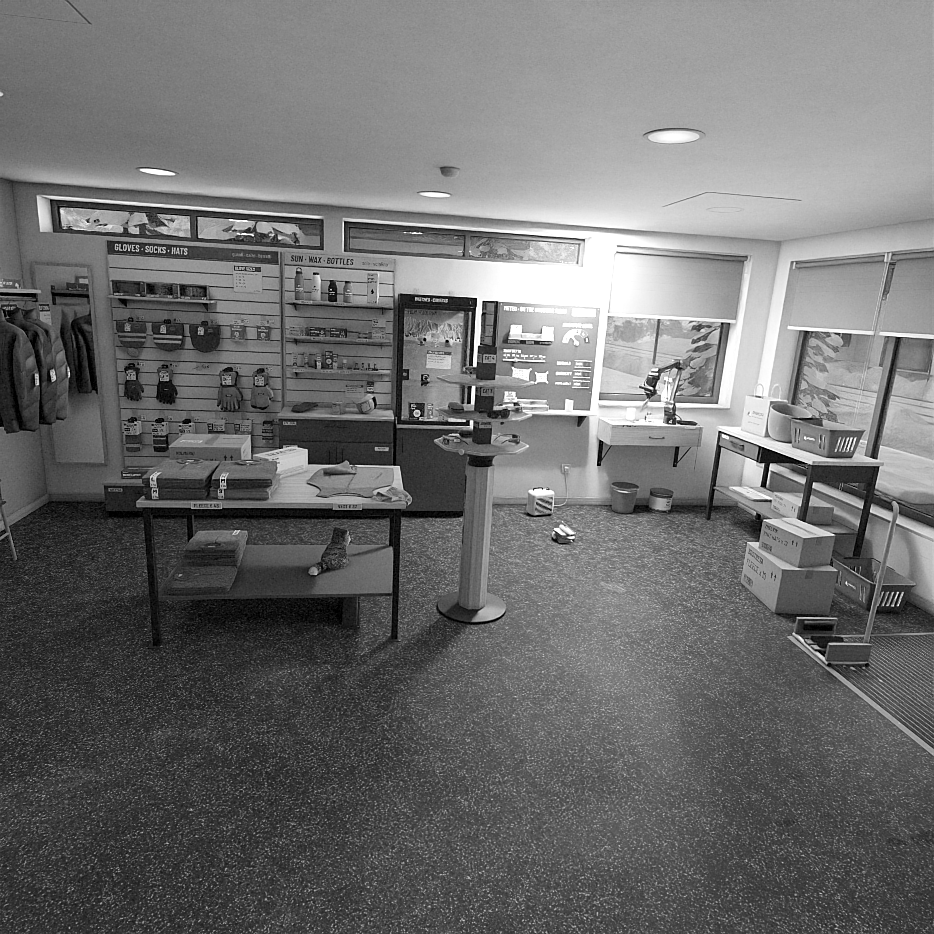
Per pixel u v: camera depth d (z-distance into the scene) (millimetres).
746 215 4361
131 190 4762
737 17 1530
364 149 3069
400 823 2193
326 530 4930
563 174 3382
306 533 4844
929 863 2149
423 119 2517
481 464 3513
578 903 1933
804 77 1877
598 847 2139
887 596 3989
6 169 4162
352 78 2097
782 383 5761
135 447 5119
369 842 2109
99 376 5050
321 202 4836
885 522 4431
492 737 2658
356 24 1685
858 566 4650
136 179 4269
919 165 2799
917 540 4170
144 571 4039
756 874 2069
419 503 5301
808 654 3470
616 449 5879
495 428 5658
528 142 2775
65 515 4942
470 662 3210
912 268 4329
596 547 4886
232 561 3513
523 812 2271
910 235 4263
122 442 5201
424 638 3416
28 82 2326
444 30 1692
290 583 3373
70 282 4852
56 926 1777
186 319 5042
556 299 5451
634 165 3092
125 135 3053
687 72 1888
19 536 4485
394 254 5356
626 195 3875
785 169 3005
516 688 3011
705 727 2800
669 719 2842
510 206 4533
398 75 2046
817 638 3505
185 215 5073
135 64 2078
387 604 3777
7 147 3476
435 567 4348
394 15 1620
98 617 3447
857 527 4684
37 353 4079
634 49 1746
